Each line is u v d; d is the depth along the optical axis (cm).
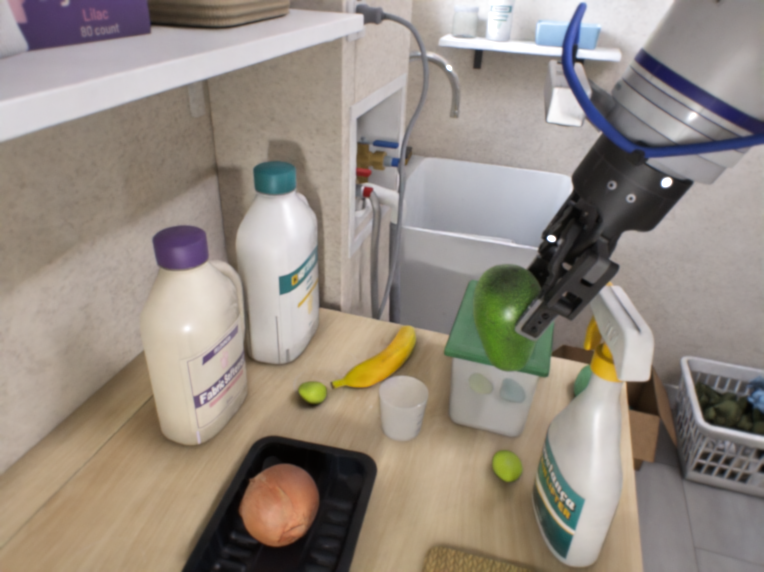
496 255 132.8
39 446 66.2
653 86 36.5
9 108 28.7
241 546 56.0
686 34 34.9
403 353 80.4
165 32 51.9
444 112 186.0
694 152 35.1
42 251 62.6
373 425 71.4
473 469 66.0
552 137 179.5
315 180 88.0
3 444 62.4
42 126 30.7
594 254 39.9
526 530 59.2
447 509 61.1
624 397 78.0
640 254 188.7
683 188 39.9
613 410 50.1
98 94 34.0
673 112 35.9
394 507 61.0
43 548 55.2
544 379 80.6
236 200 94.3
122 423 69.9
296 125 84.6
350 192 90.4
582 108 36.3
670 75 35.7
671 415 189.0
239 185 92.7
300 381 78.0
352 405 74.4
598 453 50.2
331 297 97.9
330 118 82.5
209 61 44.0
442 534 58.4
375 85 93.5
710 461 182.4
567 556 55.0
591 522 52.0
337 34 66.9
